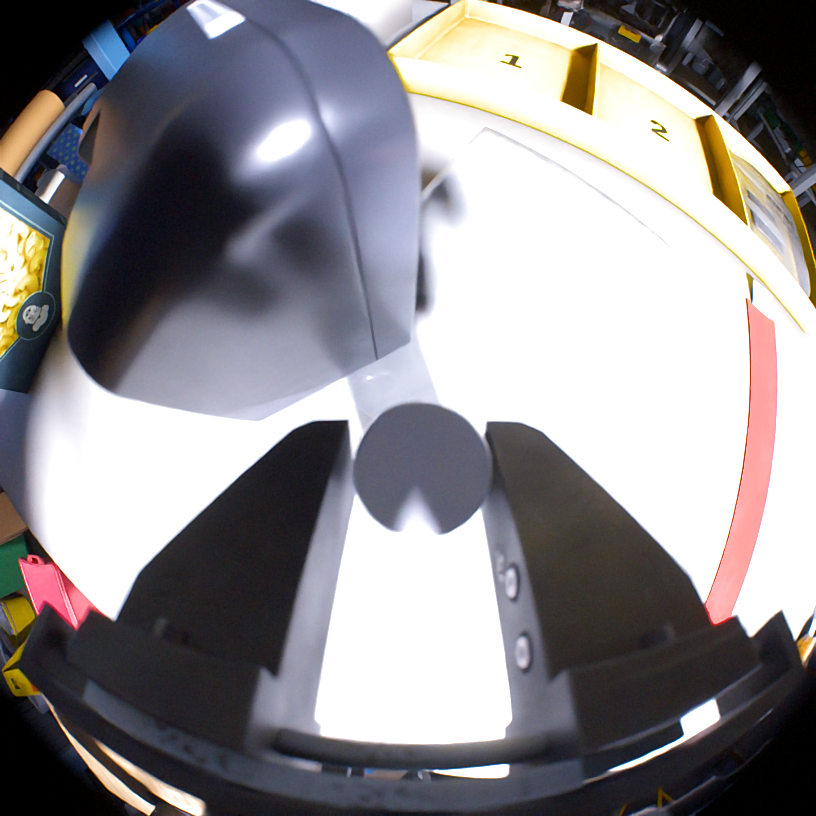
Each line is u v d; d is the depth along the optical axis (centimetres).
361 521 16.3
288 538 6.2
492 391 16.8
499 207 17.7
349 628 15.8
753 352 17.0
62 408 16.6
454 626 15.8
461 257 17.4
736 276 17.7
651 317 17.2
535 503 6.9
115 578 15.7
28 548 96.9
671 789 81.9
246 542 6.0
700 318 17.3
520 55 19.1
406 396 16.7
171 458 16.4
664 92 18.5
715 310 17.4
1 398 16.7
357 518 16.3
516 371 16.9
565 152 18.3
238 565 5.5
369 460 7.7
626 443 16.6
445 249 17.4
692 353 17.1
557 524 6.4
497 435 9.1
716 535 16.1
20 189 7.6
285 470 7.9
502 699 15.3
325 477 7.7
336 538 8.1
